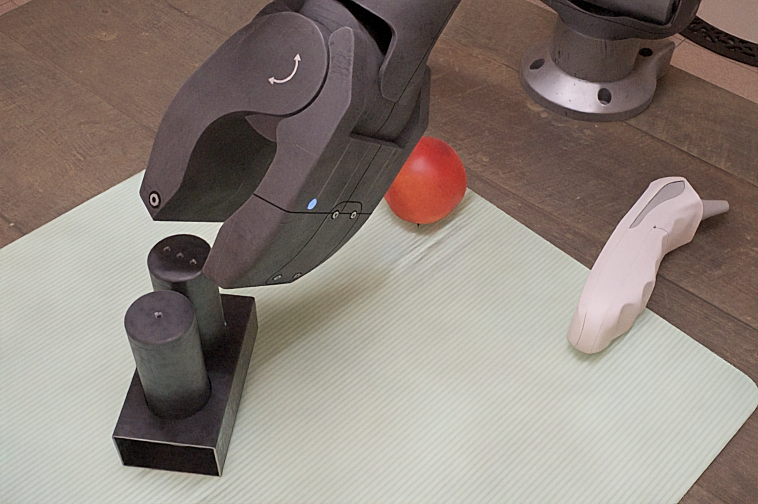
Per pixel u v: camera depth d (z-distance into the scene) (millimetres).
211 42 710
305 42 350
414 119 407
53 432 458
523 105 667
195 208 415
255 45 360
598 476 452
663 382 493
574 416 476
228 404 443
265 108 358
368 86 357
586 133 647
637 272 497
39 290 523
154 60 690
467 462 455
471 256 554
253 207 364
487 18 747
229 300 483
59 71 677
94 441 456
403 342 506
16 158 608
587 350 491
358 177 389
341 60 343
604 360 502
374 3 351
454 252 556
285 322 513
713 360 505
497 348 506
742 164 630
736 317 533
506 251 558
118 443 433
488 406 479
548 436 467
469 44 720
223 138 389
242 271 376
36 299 518
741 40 2096
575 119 657
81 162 607
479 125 649
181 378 409
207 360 455
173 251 423
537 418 475
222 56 367
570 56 648
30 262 538
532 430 469
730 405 484
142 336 388
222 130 382
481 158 624
